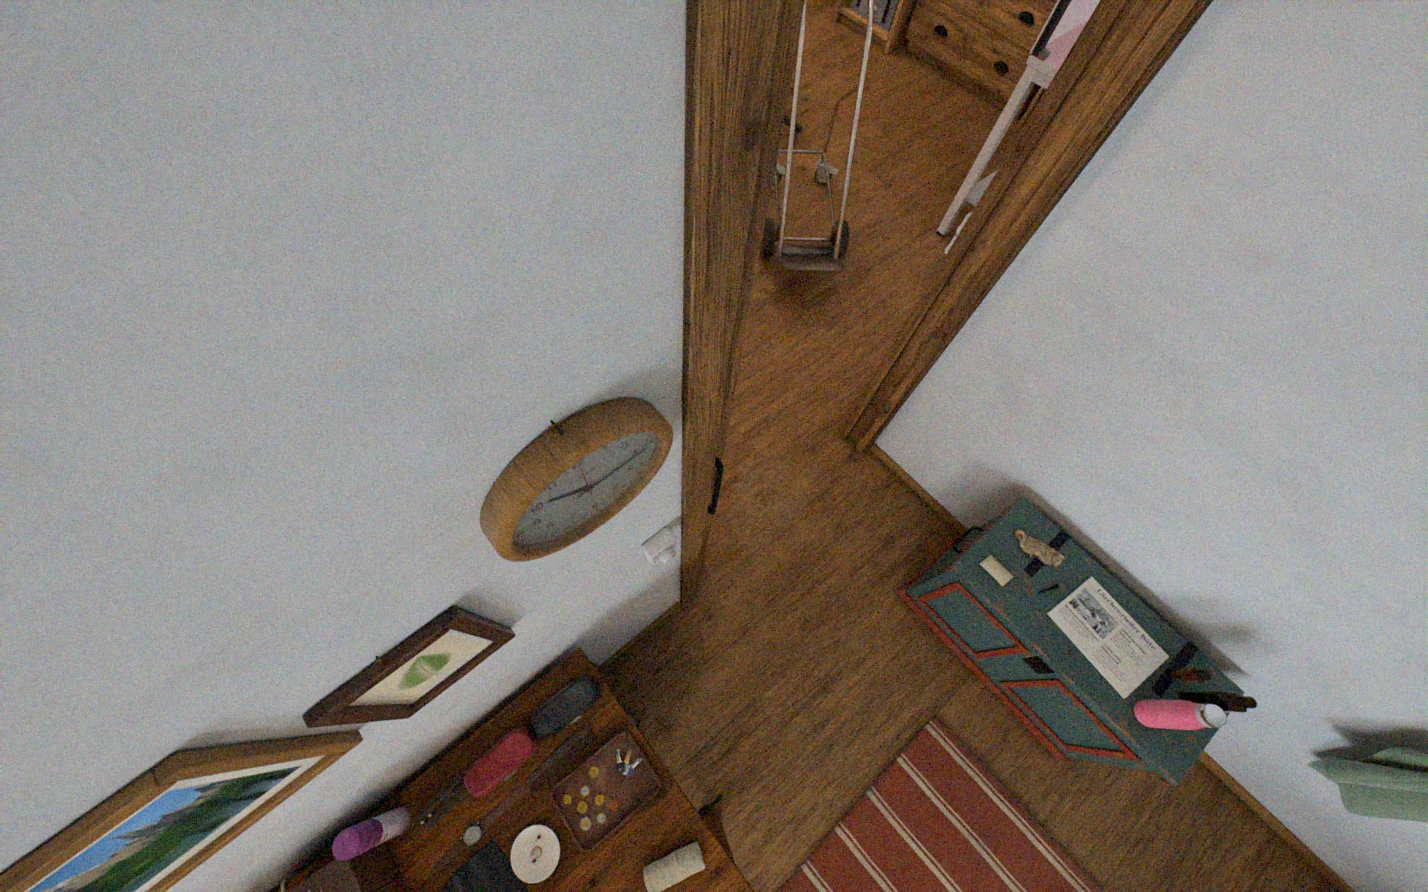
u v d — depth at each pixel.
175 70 0.188
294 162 0.231
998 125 2.414
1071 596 1.647
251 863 0.948
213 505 0.334
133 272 0.223
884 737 1.961
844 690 2.024
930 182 3.156
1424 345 0.918
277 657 0.511
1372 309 0.941
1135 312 1.242
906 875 1.790
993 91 3.356
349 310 0.298
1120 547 1.675
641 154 0.352
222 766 0.556
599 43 0.280
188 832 0.651
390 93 0.235
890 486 2.365
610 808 1.210
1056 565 1.683
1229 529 1.371
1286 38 0.839
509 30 0.248
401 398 0.371
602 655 1.852
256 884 1.076
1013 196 1.258
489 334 0.381
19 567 0.283
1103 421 1.467
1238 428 1.217
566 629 1.210
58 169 0.188
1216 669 1.573
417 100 0.244
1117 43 0.961
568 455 0.514
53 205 0.193
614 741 1.265
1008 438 1.769
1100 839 1.846
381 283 0.299
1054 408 1.564
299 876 1.154
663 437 0.629
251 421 0.309
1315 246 0.950
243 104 0.207
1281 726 1.601
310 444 0.349
